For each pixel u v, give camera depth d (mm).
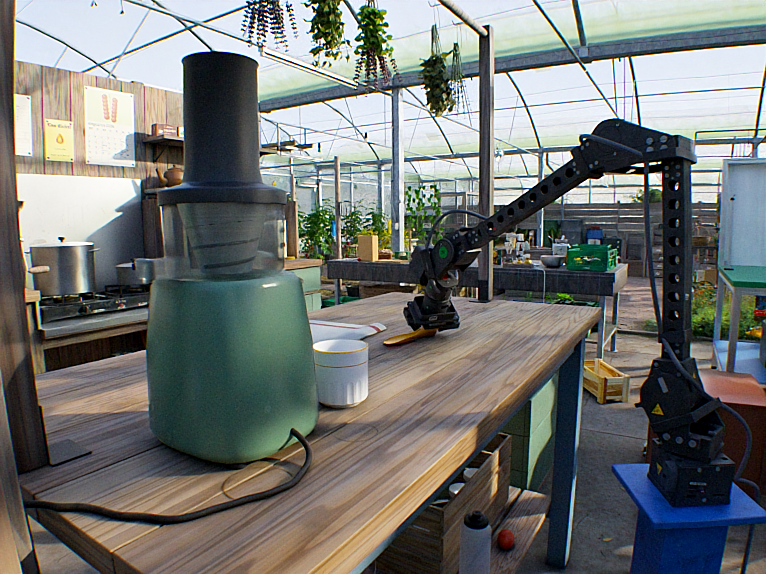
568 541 1593
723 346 3521
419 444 599
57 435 602
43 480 488
